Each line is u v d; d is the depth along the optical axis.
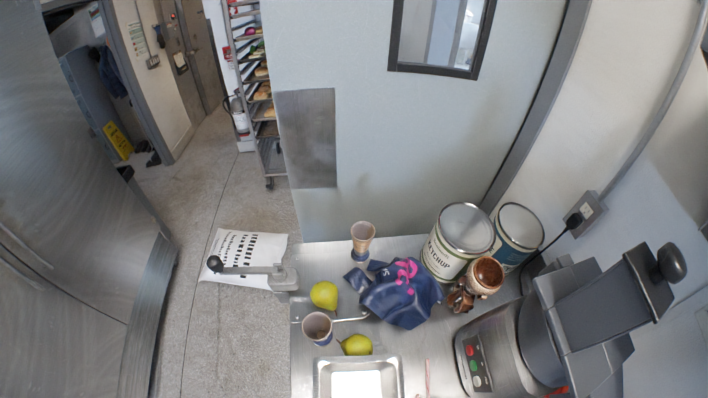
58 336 0.388
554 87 0.449
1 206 0.233
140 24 1.416
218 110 3.347
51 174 0.469
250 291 1.466
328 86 0.530
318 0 0.372
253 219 1.882
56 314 0.413
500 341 0.318
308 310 0.549
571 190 0.459
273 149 2.545
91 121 1.914
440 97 0.567
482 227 0.516
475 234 0.503
